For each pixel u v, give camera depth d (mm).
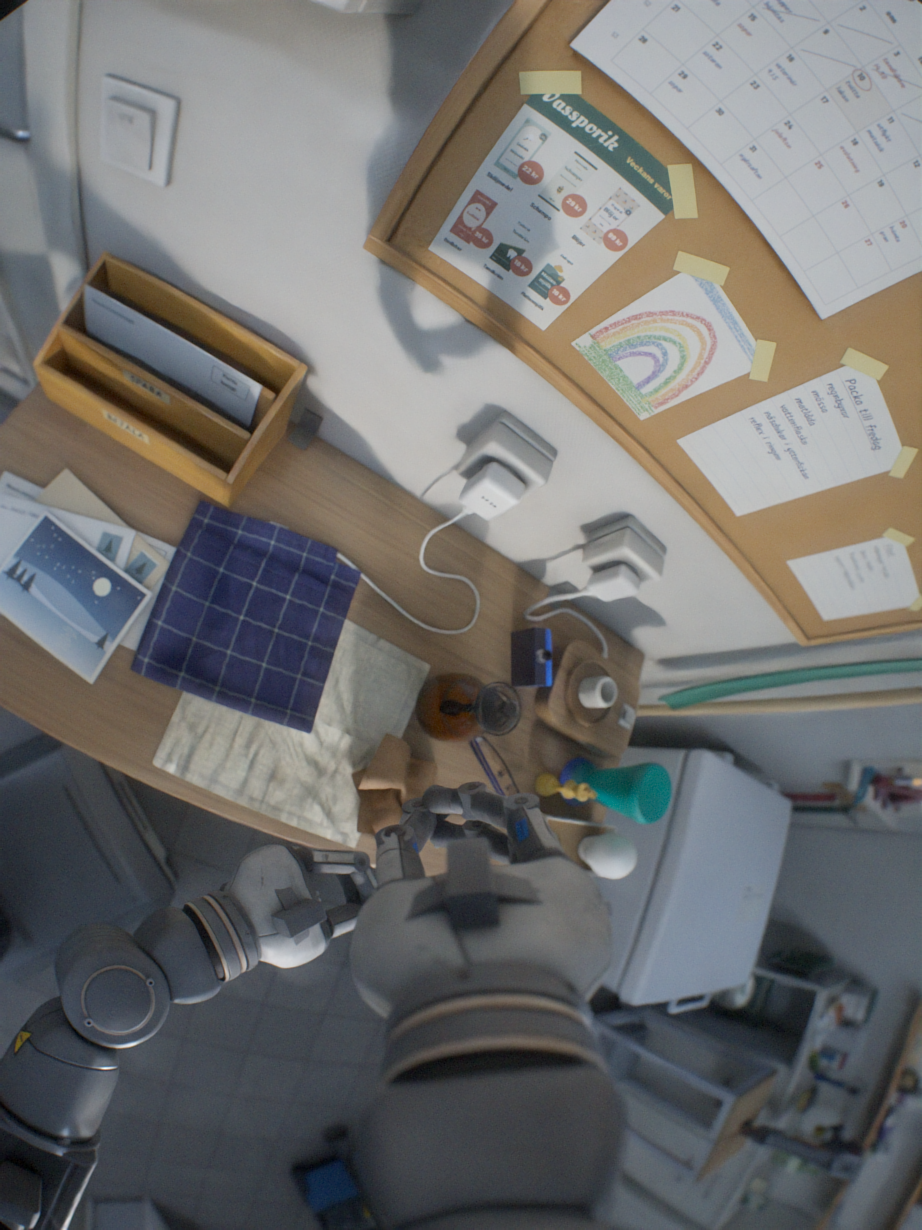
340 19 113
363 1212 666
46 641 313
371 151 196
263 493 454
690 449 333
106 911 677
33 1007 639
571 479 437
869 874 1505
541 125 156
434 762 510
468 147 177
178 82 142
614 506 449
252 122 177
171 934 194
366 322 333
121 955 164
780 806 992
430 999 91
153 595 380
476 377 359
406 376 380
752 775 1264
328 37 124
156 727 365
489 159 182
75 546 338
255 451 394
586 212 197
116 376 329
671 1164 805
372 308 319
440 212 221
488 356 335
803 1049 998
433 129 167
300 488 477
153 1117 695
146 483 388
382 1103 60
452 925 116
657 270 216
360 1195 708
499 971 96
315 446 493
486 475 373
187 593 396
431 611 539
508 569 609
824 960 1326
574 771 593
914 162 88
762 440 294
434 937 115
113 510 368
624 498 433
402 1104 60
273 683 427
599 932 125
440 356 348
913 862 1354
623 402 319
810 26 59
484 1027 78
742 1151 869
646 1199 914
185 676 380
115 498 370
